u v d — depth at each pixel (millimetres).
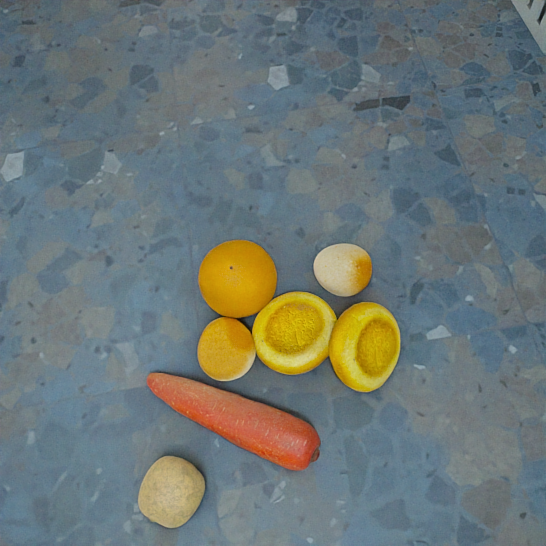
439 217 598
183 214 611
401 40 727
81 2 785
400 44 724
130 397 518
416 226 594
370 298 556
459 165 629
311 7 763
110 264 585
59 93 704
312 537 458
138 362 534
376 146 646
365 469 481
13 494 482
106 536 464
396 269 571
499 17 741
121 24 761
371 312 489
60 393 522
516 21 736
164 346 540
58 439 502
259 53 725
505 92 678
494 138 646
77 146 662
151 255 588
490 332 535
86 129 674
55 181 639
